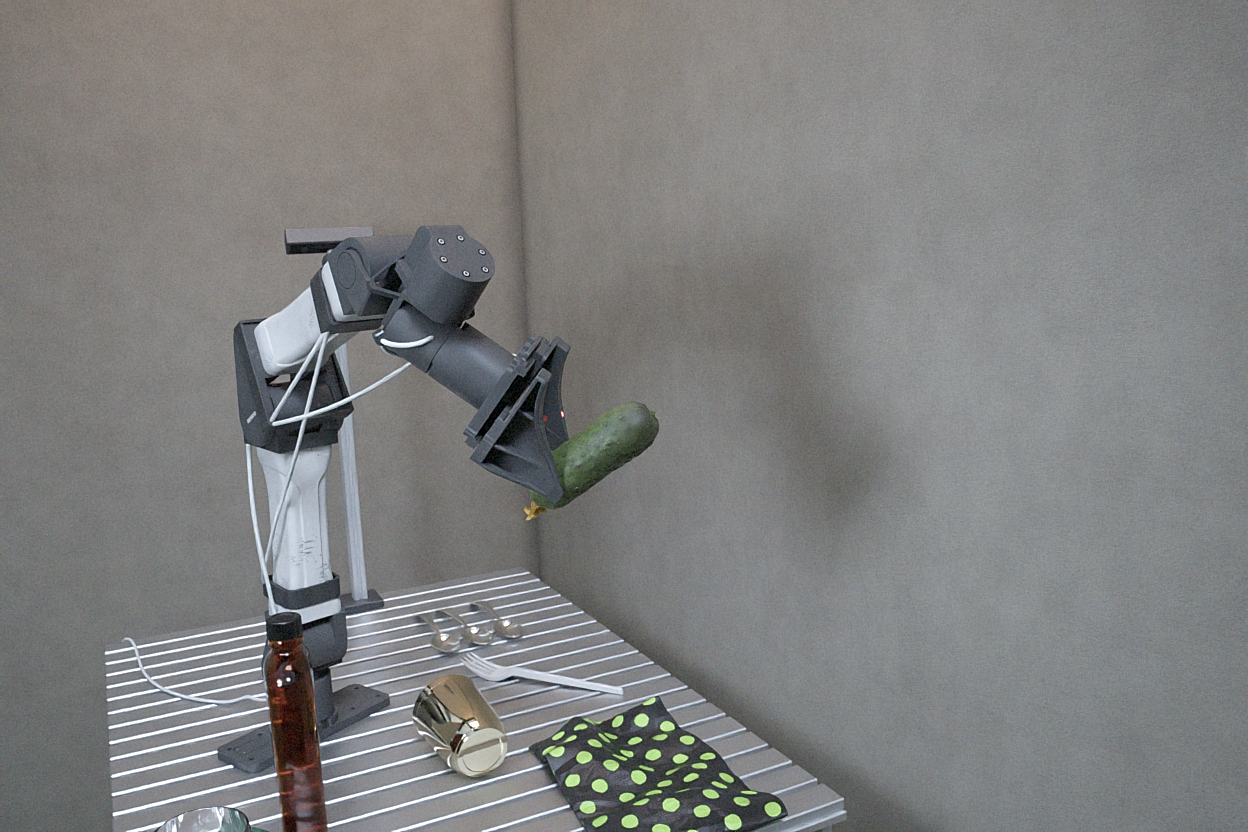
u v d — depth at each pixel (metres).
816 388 1.221
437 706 1.077
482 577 1.683
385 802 1.016
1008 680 1.010
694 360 1.452
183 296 1.663
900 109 1.048
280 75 1.687
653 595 1.640
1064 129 0.881
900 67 1.041
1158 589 0.853
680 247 1.449
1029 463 0.957
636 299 1.577
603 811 0.982
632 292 1.586
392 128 1.789
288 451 1.050
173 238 1.644
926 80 1.013
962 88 0.974
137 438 1.660
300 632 0.942
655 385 1.557
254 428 1.050
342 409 1.088
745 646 1.422
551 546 1.981
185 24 1.607
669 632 1.608
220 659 1.382
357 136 1.762
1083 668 0.929
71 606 1.646
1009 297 0.955
